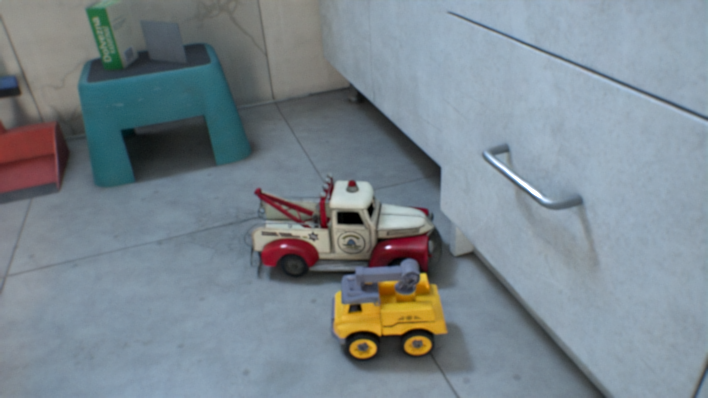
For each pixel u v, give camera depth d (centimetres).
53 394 70.7
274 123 143.0
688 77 38.2
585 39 46.9
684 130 39.5
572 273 56.4
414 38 89.9
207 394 69.2
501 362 70.7
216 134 121.3
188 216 106.1
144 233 101.9
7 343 79.2
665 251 43.8
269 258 86.0
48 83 134.9
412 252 82.0
